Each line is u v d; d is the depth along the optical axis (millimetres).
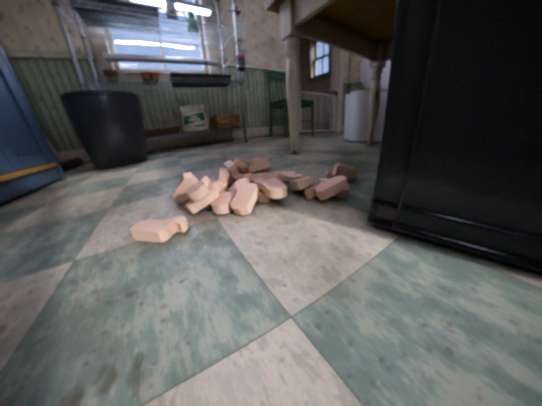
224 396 95
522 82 124
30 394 88
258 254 228
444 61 152
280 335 132
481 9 122
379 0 604
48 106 1161
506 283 151
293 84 756
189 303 160
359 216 305
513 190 152
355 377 101
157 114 1629
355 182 476
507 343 105
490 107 143
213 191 339
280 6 641
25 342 116
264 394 96
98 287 174
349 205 347
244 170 498
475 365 97
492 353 101
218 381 103
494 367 94
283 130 2502
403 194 230
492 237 177
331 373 105
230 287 179
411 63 170
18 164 525
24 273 189
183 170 724
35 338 120
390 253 212
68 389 93
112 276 190
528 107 127
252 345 125
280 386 100
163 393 95
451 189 190
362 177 517
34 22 965
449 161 182
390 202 246
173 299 164
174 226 277
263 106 2218
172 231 271
